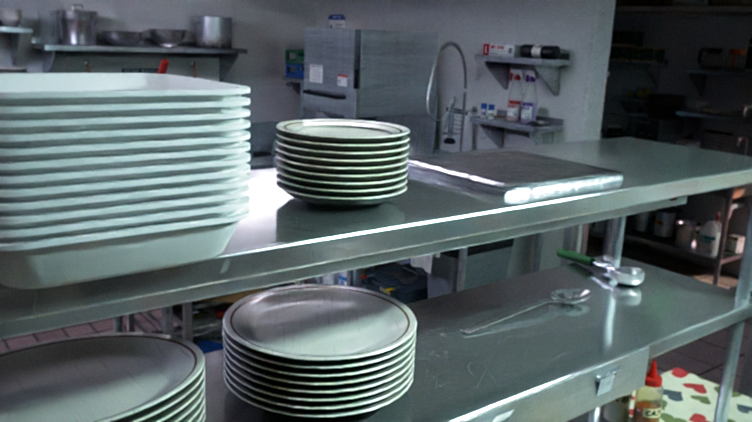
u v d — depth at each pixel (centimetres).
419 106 470.6
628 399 179.7
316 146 84.1
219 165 61.3
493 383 105.6
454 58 469.2
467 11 455.1
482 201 94.9
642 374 121.6
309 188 85.1
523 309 130.4
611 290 147.1
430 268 386.1
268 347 91.3
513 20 426.4
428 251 99.2
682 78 613.7
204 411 88.8
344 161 83.5
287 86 586.1
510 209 92.4
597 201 103.5
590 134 400.5
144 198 58.6
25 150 51.8
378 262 94.1
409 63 457.7
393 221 83.0
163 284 65.6
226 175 61.9
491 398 101.2
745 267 143.9
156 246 60.7
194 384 82.8
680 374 209.9
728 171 125.9
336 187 85.1
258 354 90.9
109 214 57.2
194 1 524.2
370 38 435.4
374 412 96.1
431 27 483.0
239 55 554.7
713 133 597.6
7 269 54.8
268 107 579.8
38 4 463.1
